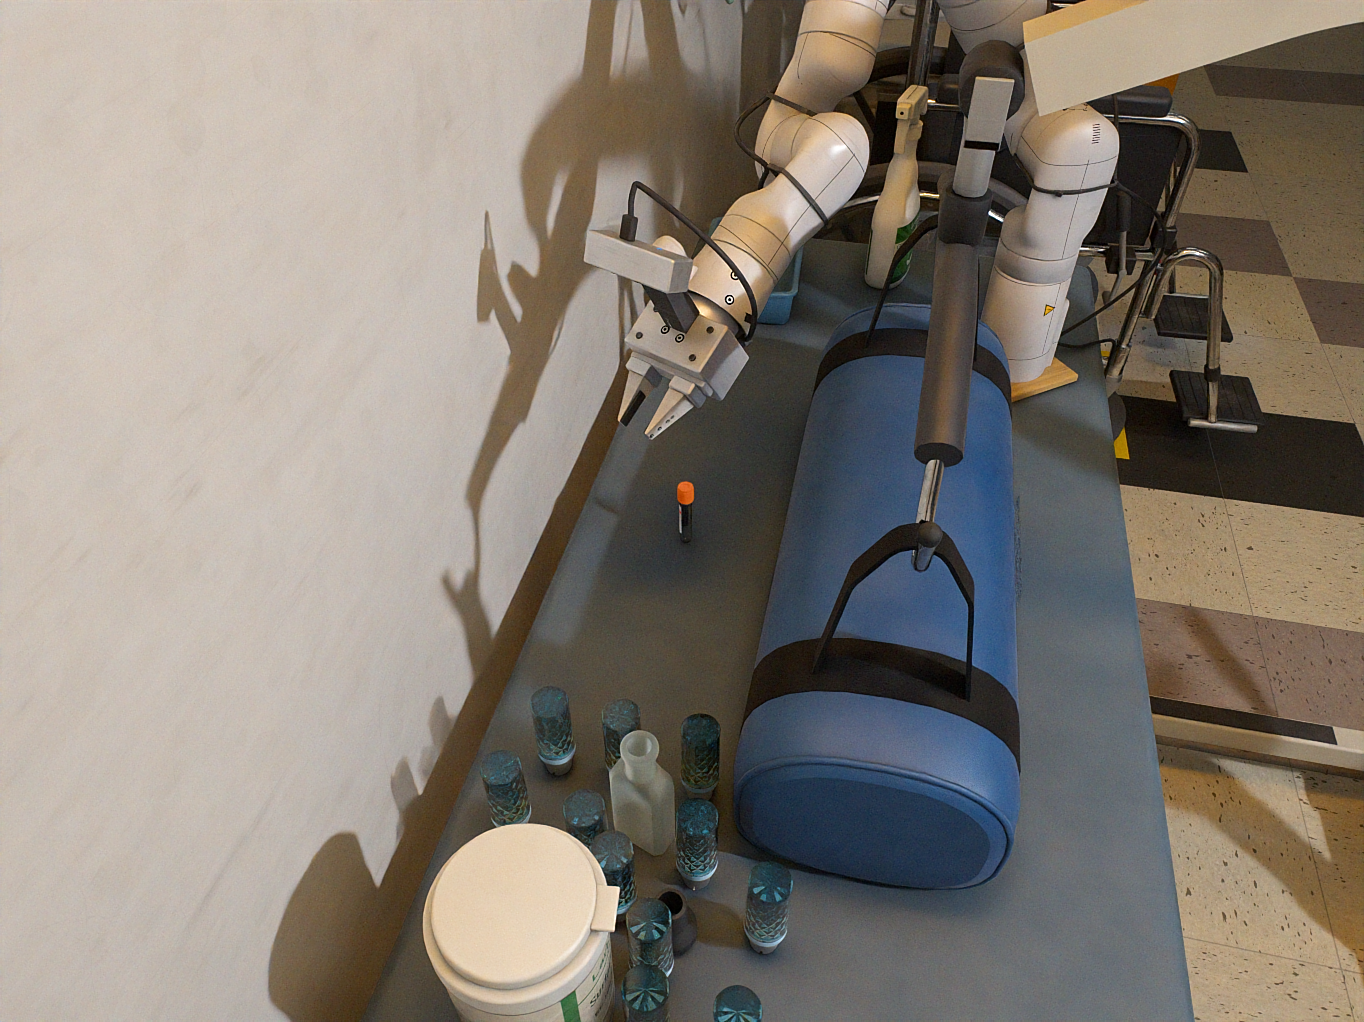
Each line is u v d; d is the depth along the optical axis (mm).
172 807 546
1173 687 1606
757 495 1132
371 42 629
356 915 800
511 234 910
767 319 1377
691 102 1578
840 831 745
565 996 608
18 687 429
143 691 508
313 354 617
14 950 449
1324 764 1502
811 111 847
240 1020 649
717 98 1786
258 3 517
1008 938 765
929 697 727
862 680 738
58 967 478
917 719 714
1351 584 1765
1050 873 802
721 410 1246
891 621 779
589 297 1184
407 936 771
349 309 651
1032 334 1215
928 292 1445
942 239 731
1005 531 898
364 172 644
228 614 570
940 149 1747
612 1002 708
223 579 561
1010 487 957
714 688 937
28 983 460
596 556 1064
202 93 486
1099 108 1491
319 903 734
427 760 900
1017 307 1195
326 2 576
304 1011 736
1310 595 1747
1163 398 2162
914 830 722
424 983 744
